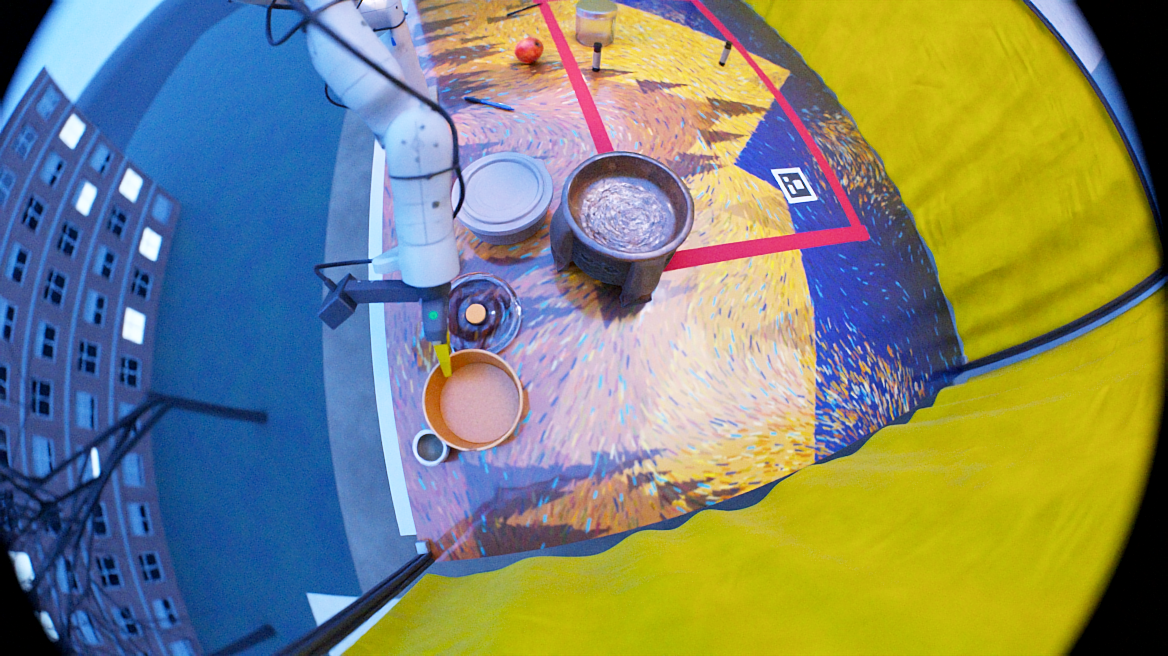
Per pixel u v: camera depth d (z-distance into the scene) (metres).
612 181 0.588
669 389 0.586
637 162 0.558
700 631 0.207
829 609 0.169
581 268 0.596
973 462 0.232
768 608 0.214
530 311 0.624
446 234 0.417
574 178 0.536
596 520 0.527
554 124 0.750
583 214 0.571
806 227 0.682
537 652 0.235
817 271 0.651
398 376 0.591
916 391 0.574
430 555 0.495
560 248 0.561
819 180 0.724
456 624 0.311
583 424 0.571
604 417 0.574
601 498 0.537
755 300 0.632
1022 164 0.299
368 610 0.290
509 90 0.788
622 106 0.771
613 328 0.616
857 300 0.634
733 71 0.836
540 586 0.389
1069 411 0.120
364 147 1.801
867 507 0.299
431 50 0.859
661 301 0.630
